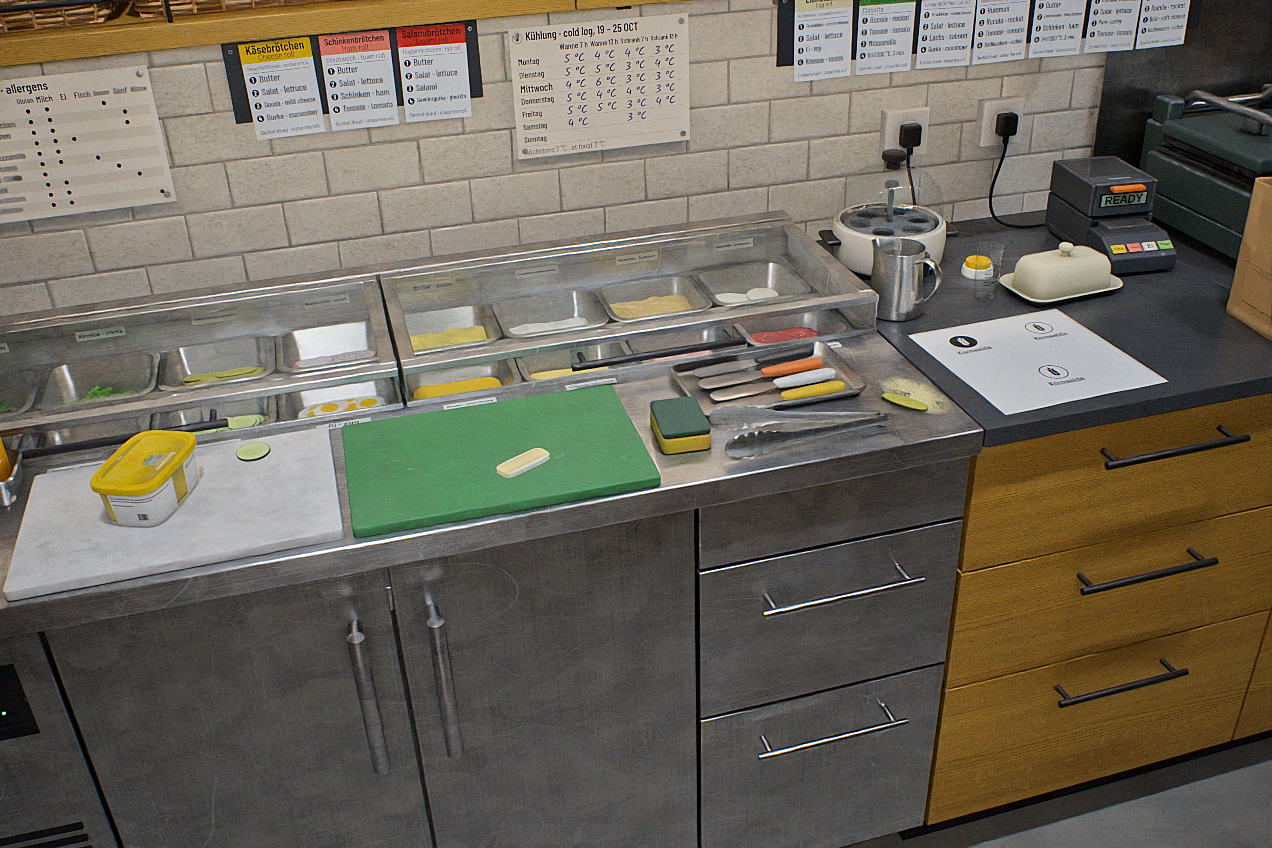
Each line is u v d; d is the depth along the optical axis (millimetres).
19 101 1698
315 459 1534
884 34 1733
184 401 1578
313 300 1936
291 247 1931
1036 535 1725
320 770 1561
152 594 1344
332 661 1483
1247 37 2224
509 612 1523
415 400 1674
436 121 1898
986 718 1891
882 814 1934
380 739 1487
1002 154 2172
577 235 2060
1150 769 2211
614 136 1977
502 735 1620
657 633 1610
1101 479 1708
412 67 1570
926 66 1776
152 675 1419
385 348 1698
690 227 2078
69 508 1450
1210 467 1762
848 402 1651
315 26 1507
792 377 1684
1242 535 1857
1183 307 1889
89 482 1502
